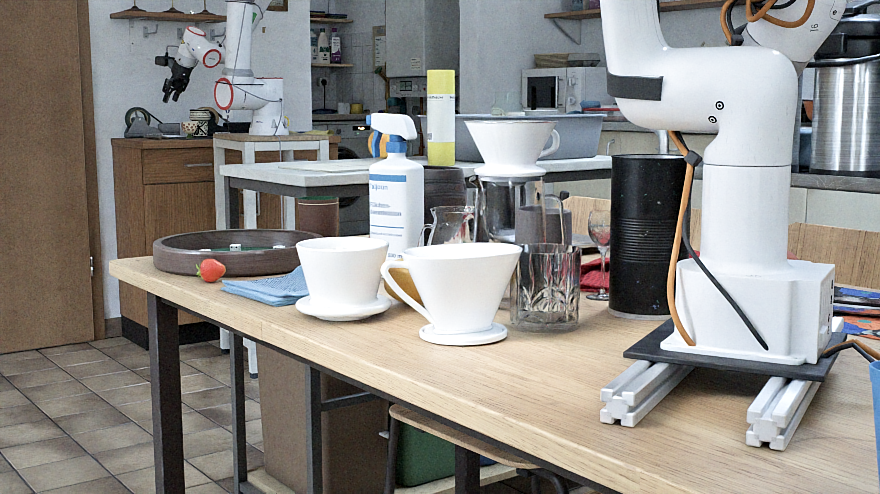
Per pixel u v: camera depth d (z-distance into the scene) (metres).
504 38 5.362
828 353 0.909
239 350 2.364
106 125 4.153
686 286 0.942
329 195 2.038
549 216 1.409
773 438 0.774
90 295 4.160
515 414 0.865
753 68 0.900
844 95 2.023
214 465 2.776
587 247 1.735
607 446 0.785
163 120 4.296
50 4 3.936
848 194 3.747
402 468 2.324
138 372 3.723
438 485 2.336
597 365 1.023
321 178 2.011
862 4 2.028
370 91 7.404
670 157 1.285
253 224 3.558
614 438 0.803
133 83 4.200
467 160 2.400
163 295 1.493
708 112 0.926
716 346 0.920
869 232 1.534
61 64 3.987
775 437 0.773
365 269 1.213
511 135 1.238
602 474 0.768
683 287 0.947
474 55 5.283
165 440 1.705
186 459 2.829
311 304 1.235
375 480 2.254
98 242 4.173
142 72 4.218
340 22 7.540
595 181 4.808
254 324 1.245
